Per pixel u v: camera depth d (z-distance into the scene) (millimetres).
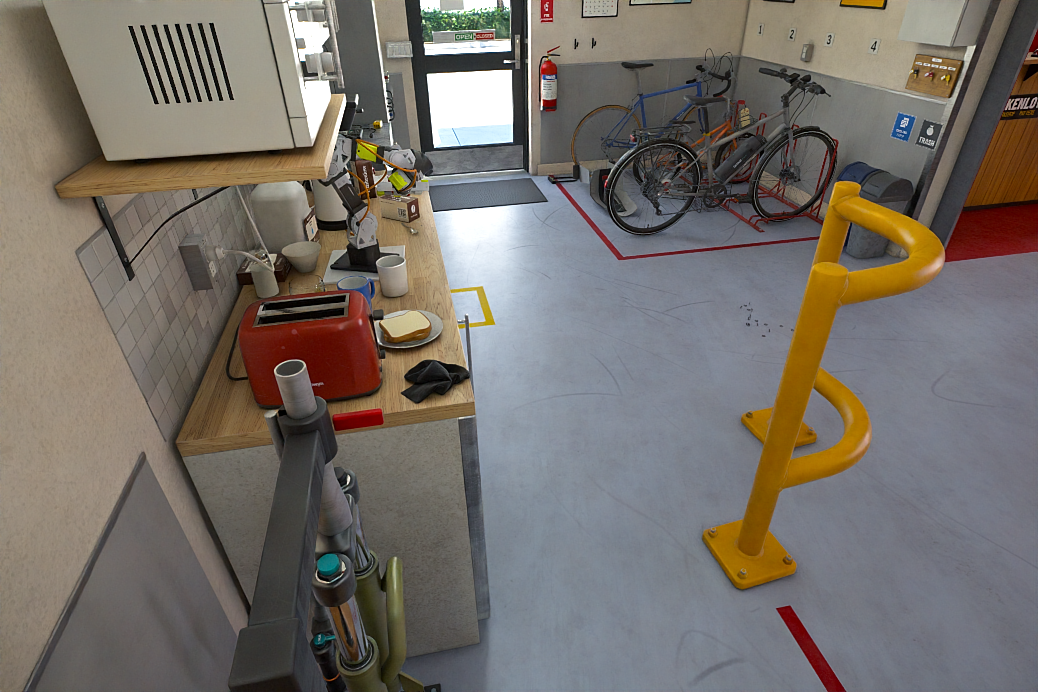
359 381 1217
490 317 3347
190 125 929
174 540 1119
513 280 3740
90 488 877
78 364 886
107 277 995
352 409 1215
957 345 3005
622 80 5308
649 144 3803
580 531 2063
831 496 2174
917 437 2433
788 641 1713
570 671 1653
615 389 2752
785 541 2009
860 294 1405
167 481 1124
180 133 933
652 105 5484
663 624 1765
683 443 2432
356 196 1665
